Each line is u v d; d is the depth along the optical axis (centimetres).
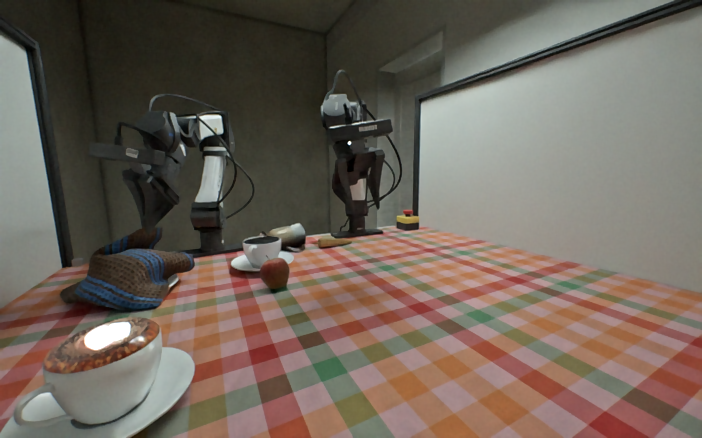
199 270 70.9
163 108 272.2
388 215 268.4
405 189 251.1
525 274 65.6
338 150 61.7
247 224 320.5
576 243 72.8
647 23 58.3
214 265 74.6
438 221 115.9
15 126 60.2
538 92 78.1
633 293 54.9
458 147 103.9
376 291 57.2
